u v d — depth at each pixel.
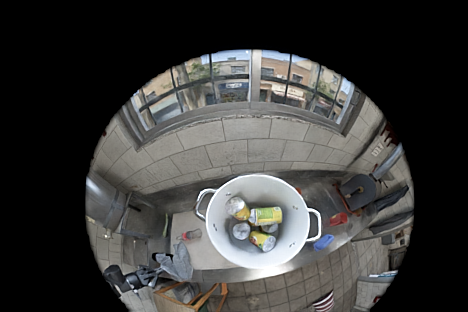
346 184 0.506
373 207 0.534
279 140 0.358
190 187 0.540
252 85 0.145
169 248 0.398
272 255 0.262
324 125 0.286
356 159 0.456
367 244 1.019
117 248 0.246
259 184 0.332
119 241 0.296
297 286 0.892
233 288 0.909
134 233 0.287
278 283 0.940
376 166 0.467
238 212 0.305
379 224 0.537
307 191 0.596
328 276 0.896
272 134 0.326
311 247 0.418
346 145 0.345
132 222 0.444
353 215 0.499
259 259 0.246
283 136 0.337
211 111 0.236
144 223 0.455
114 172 0.176
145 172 0.317
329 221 0.486
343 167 0.572
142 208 0.515
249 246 0.425
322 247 0.346
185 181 0.494
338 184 0.652
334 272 0.909
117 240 0.276
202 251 0.409
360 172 0.655
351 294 0.550
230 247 0.293
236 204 0.321
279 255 0.228
